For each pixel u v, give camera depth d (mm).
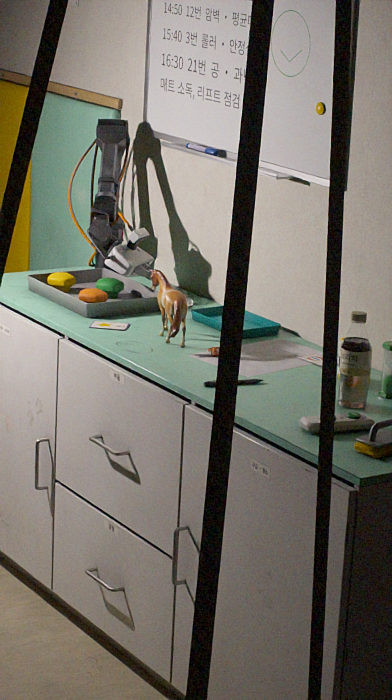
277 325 4119
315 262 4039
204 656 926
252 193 911
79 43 4919
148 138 4640
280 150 4092
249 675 3505
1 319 4348
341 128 1261
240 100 4216
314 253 4039
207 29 4310
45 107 5054
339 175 1278
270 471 3360
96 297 4237
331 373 1357
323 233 3999
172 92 4486
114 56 4752
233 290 913
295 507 3298
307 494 3259
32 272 4656
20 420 4314
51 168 5059
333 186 1283
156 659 3837
